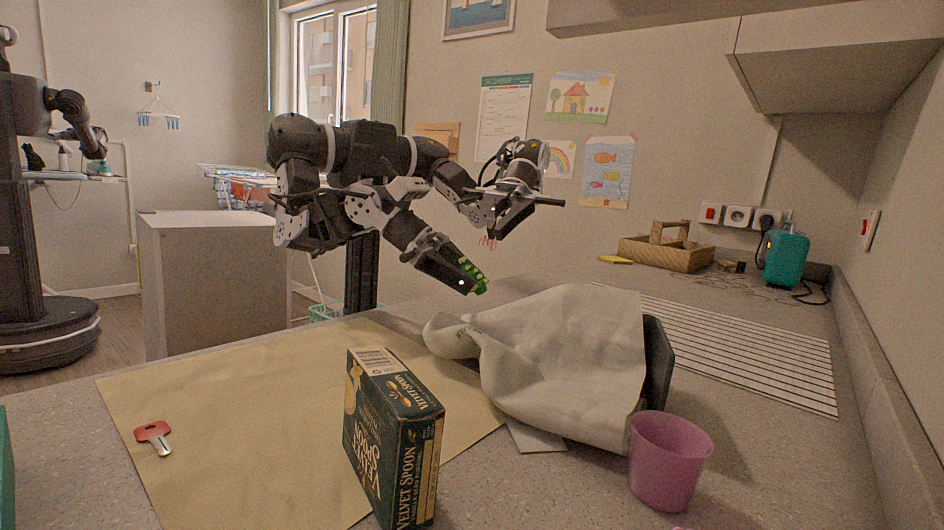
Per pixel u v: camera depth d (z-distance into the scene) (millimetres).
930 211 524
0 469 232
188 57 3097
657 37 1600
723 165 1509
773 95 1145
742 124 1460
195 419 368
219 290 1633
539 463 357
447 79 2277
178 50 3042
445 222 2400
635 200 1717
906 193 682
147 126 2997
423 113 2417
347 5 2858
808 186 1365
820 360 656
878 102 1108
